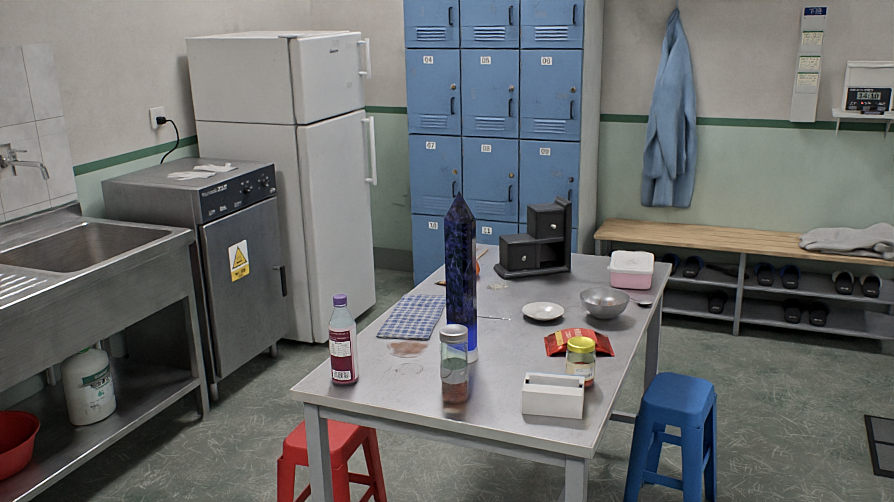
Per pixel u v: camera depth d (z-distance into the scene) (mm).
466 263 1897
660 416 2330
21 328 2327
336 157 3707
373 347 2079
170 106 3586
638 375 3477
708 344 3758
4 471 2478
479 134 3919
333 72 3607
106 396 2828
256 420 3189
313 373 1945
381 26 4415
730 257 4053
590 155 3973
